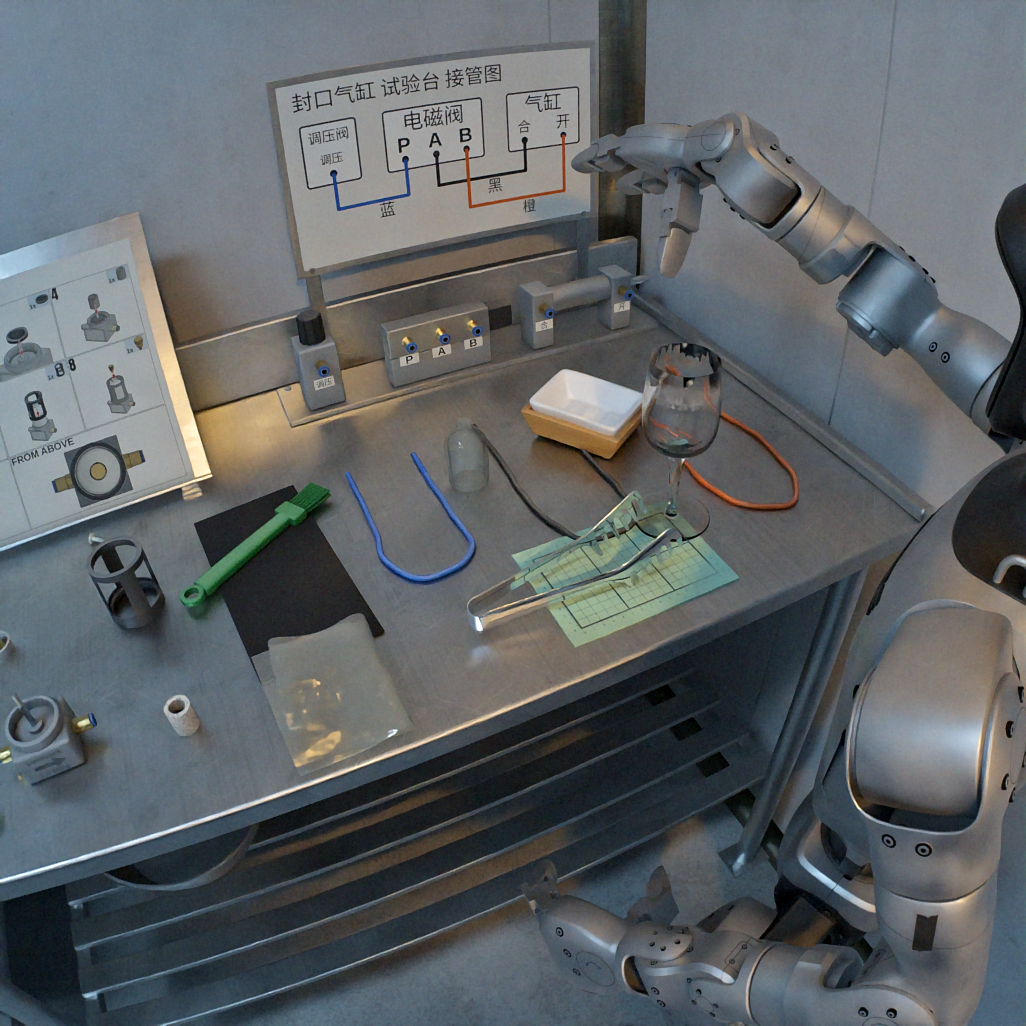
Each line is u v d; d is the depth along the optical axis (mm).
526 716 657
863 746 327
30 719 567
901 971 351
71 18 723
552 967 1213
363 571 772
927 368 553
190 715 611
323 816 1139
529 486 868
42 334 800
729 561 766
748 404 985
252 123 906
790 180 539
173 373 864
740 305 1043
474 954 1235
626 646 688
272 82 814
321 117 865
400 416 987
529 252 1201
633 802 1466
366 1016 1142
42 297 796
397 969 1212
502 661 680
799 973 412
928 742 305
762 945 458
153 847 548
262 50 856
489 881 1055
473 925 1278
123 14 751
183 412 872
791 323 959
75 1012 1093
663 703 1292
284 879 1053
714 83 925
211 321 1035
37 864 513
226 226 969
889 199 744
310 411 990
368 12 884
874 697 333
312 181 908
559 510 835
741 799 1443
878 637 392
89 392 827
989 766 285
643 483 866
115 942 1214
